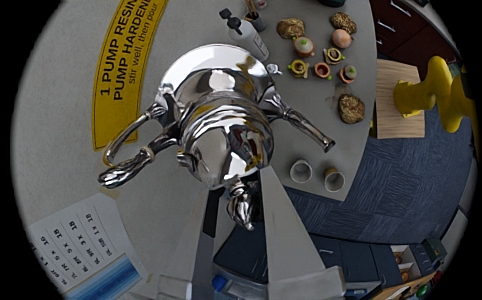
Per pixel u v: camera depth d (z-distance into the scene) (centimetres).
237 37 34.1
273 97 19.9
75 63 9.7
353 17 34.3
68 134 12.5
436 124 66.4
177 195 49.4
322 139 14.7
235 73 16.4
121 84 21.1
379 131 50.7
